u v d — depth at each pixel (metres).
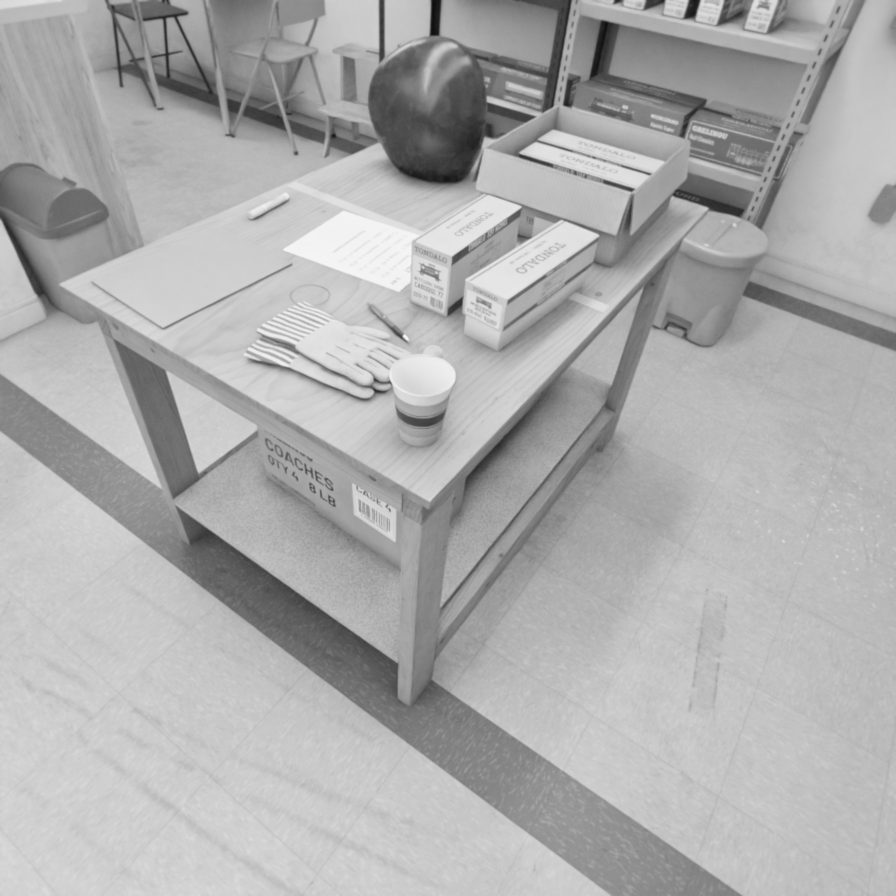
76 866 1.212
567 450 1.814
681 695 1.532
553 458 1.784
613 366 2.427
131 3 3.944
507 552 1.580
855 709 1.534
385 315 1.152
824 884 1.273
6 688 1.437
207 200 3.163
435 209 1.479
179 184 3.268
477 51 3.017
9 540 1.712
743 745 1.457
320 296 1.197
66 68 2.234
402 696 1.456
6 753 1.343
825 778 1.417
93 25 4.264
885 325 2.758
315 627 1.597
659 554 1.824
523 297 1.073
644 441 2.149
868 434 2.248
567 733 1.452
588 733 1.455
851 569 1.828
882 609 1.739
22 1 2.090
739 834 1.326
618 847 1.295
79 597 1.608
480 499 1.663
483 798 1.344
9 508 1.785
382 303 1.194
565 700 1.506
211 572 1.687
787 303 2.834
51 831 1.249
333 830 1.284
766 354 2.549
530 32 3.017
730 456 2.125
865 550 1.880
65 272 2.225
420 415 0.881
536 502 1.693
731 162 2.477
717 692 1.543
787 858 1.301
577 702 1.505
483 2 3.062
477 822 1.311
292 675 1.505
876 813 1.373
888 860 1.311
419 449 0.935
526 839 1.295
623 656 1.595
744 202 2.907
